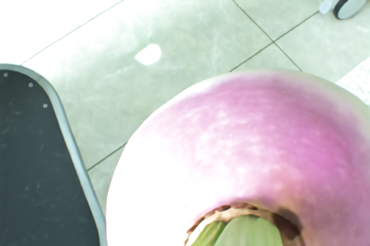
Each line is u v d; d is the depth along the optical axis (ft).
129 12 4.482
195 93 0.437
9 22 4.400
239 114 0.401
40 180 3.013
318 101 0.403
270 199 0.378
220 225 0.370
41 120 3.159
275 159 0.382
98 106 4.127
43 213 2.938
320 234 0.375
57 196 2.982
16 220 2.913
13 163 3.044
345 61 4.396
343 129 0.393
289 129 0.389
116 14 4.469
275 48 4.408
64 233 2.901
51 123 3.155
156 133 0.429
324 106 0.401
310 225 0.375
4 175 3.012
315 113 0.397
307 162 0.381
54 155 3.077
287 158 0.382
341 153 0.385
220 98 0.417
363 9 4.627
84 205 2.970
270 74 0.425
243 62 4.340
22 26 4.388
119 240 0.438
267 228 0.360
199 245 0.341
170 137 0.417
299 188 0.377
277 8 4.572
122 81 4.221
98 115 4.097
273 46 4.415
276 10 4.562
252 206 0.374
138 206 0.419
